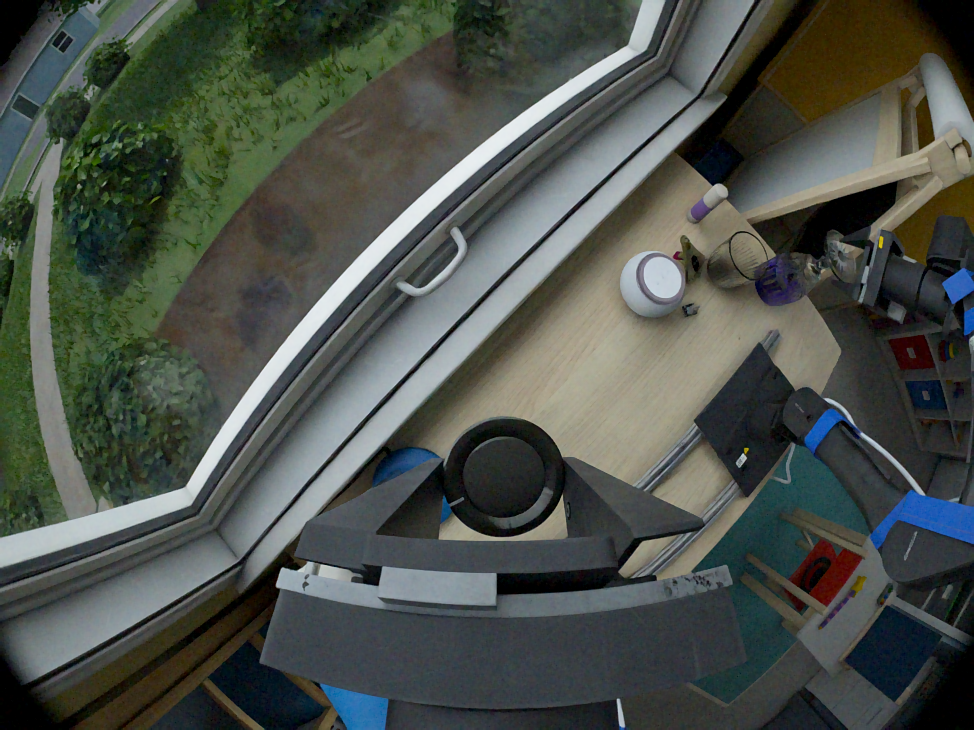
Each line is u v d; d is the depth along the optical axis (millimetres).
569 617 52
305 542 65
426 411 509
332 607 53
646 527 66
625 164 442
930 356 767
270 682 751
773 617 1042
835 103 437
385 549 61
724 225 496
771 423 381
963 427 632
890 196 252
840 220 452
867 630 523
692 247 459
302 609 52
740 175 716
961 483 640
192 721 580
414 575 57
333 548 65
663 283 415
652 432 483
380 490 103
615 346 497
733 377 453
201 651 495
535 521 142
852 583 587
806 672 951
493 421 150
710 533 462
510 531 140
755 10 216
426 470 135
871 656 409
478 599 53
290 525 439
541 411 498
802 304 474
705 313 489
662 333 492
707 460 473
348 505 85
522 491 146
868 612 551
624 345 496
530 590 64
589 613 52
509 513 143
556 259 439
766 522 1101
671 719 1032
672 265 415
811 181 375
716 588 51
